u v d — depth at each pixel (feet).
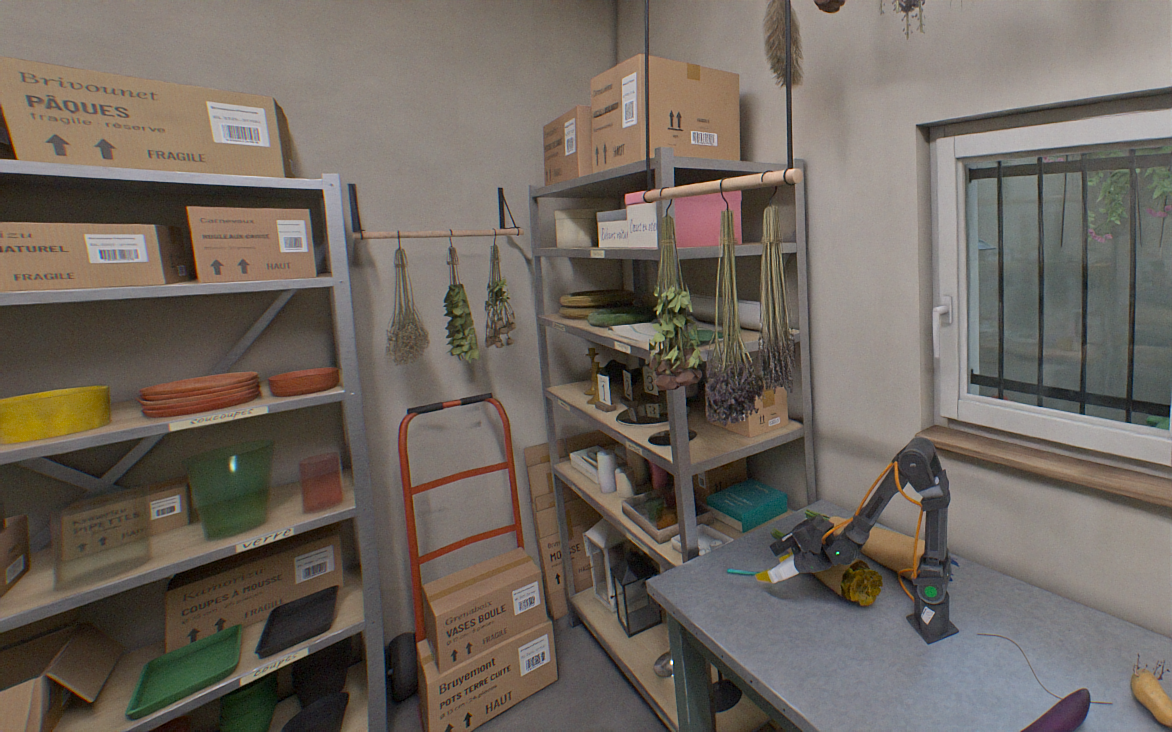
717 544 5.440
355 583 6.065
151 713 4.739
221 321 5.660
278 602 5.676
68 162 4.385
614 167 5.596
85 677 4.781
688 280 7.577
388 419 6.650
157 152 4.598
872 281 5.325
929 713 3.103
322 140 6.125
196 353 5.567
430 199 6.915
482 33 7.263
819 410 5.968
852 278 5.496
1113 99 3.881
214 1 5.604
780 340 3.343
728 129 5.969
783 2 4.793
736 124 6.049
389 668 6.727
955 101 4.571
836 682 3.358
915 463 3.643
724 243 3.618
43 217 5.057
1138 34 3.566
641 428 5.826
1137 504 3.797
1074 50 3.871
